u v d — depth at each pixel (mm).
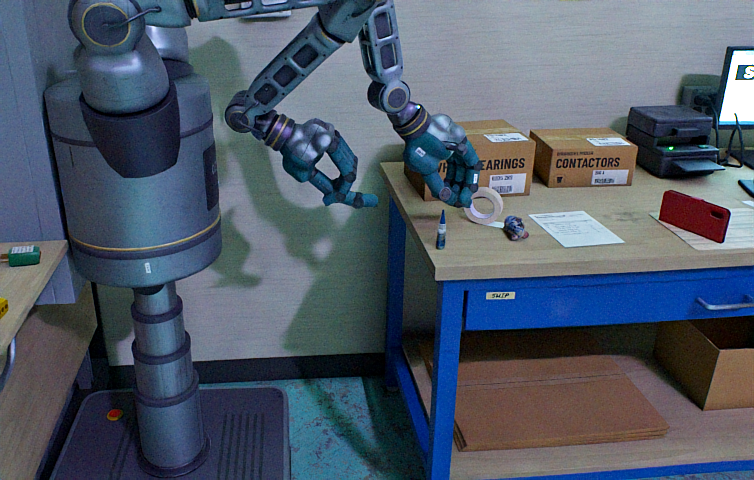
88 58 1164
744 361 1889
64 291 1548
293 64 1345
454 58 2063
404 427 2259
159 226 1370
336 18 1241
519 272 1494
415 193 1900
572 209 1757
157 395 1647
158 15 1137
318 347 2463
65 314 1937
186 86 1386
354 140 2155
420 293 2387
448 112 2130
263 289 2360
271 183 2203
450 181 1641
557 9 2017
